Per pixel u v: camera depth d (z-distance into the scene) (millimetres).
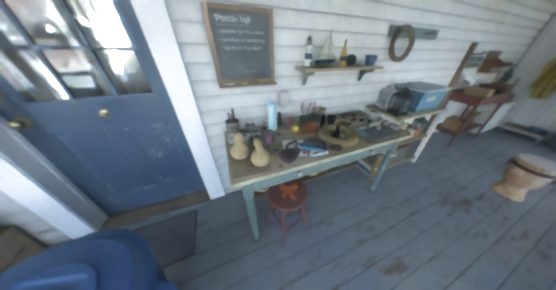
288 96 1340
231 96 1201
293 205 1059
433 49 1839
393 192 1746
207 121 1214
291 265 1148
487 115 2811
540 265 1191
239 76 1129
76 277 494
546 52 2646
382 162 1524
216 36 965
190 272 1097
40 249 1151
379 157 1699
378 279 1093
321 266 1151
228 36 988
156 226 1351
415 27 1529
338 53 1373
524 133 3000
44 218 1089
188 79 1020
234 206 1543
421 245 1288
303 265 1150
